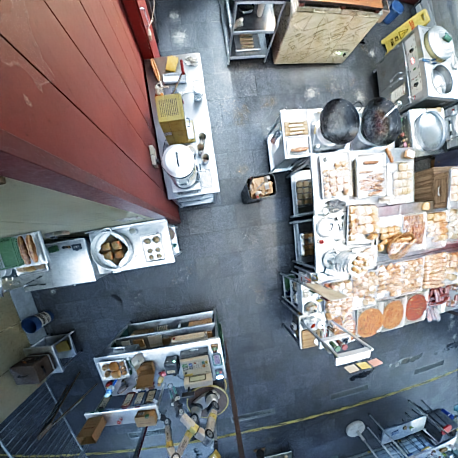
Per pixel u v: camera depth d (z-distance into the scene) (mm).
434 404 3734
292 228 2656
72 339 2702
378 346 3208
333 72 2289
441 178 1891
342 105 1773
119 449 3193
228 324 2860
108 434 3103
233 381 3075
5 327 2071
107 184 666
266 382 3136
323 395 3314
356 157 1796
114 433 3108
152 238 1709
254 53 2060
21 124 329
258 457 3297
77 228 1398
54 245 1636
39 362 2042
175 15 2011
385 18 2123
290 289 2427
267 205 2565
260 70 2224
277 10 1795
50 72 414
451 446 2593
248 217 2575
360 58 2271
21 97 328
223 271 2692
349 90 2349
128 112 1002
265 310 2867
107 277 2570
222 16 1946
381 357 3267
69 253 1662
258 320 2890
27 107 344
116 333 2740
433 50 1580
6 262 1186
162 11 1988
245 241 2636
